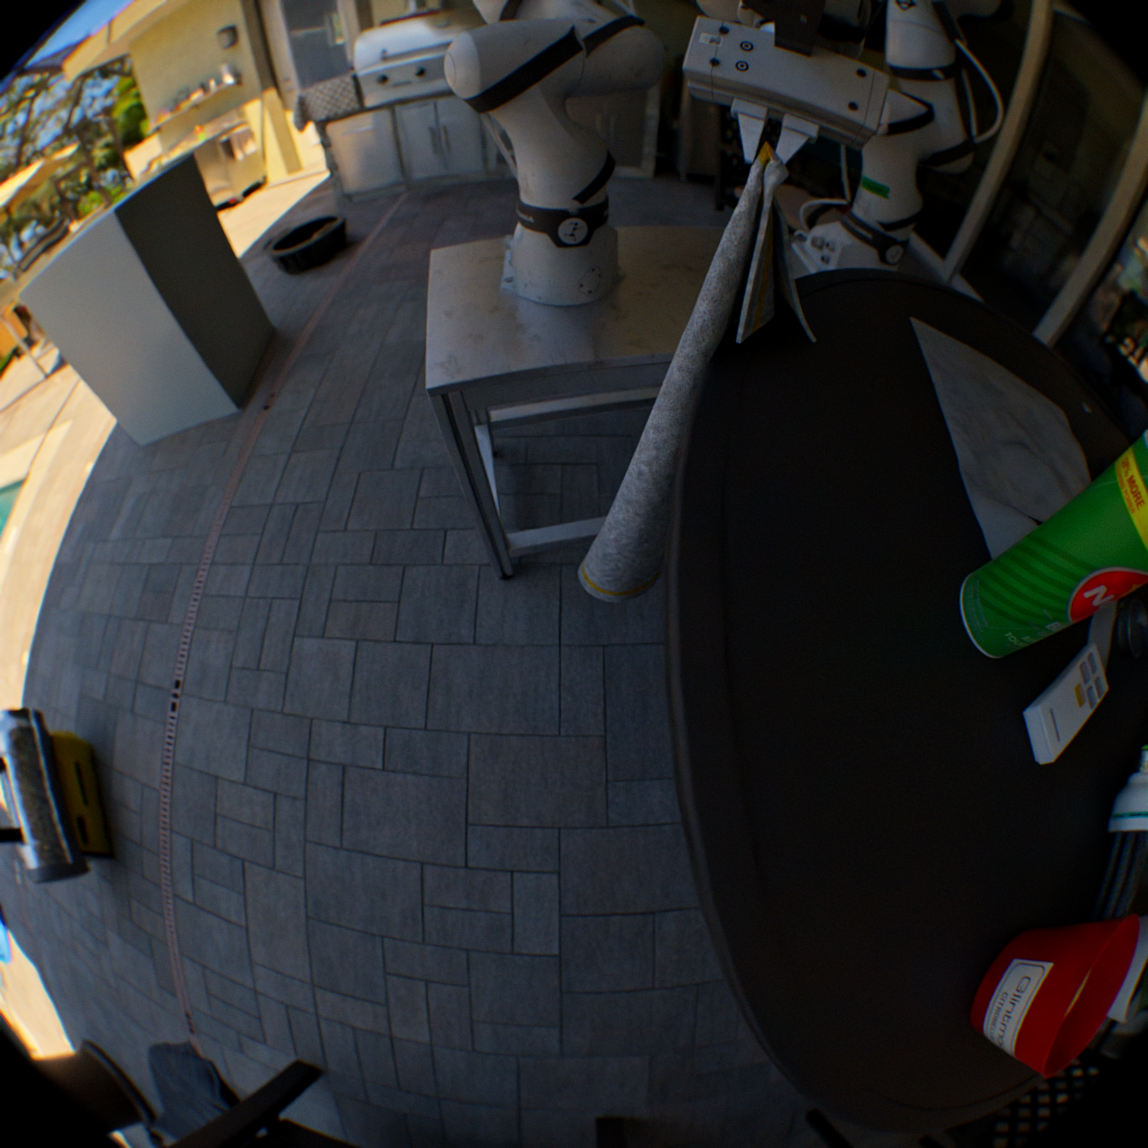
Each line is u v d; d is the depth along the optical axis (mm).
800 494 275
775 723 214
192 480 1174
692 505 269
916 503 274
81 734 775
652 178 2200
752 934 162
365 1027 545
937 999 120
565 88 301
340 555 1047
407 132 1817
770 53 136
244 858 708
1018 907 137
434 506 1105
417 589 1008
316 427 1246
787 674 225
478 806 804
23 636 891
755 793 198
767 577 250
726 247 255
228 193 2539
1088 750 177
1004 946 124
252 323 1346
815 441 296
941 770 193
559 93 304
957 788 186
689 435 294
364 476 1152
